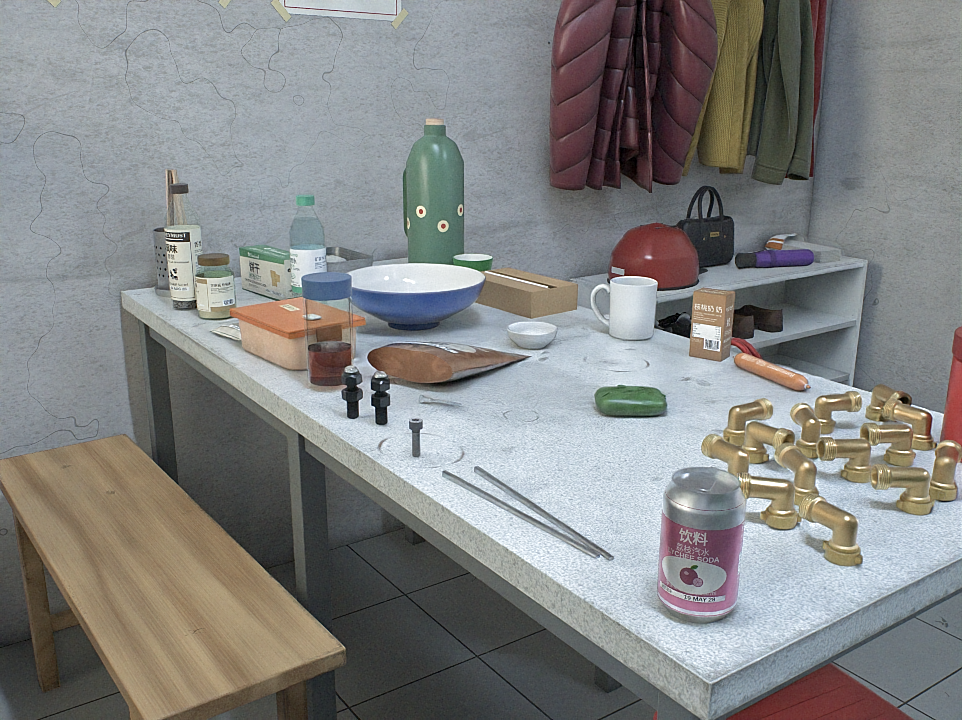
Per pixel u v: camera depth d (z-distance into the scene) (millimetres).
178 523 1587
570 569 860
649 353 1531
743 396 1327
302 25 2070
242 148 2060
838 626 786
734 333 2800
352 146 2207
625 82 2437
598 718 1805
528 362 1480
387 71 2211
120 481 1749
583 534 926
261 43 2029
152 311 1789
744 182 3005
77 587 1388
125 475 1776
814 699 1145
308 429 1252
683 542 754
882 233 3021
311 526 1390
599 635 802
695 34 2429
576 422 1225
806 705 1134
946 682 1917
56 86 1824
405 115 2266
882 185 2994
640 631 765
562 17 2264
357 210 2254
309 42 2088
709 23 2431
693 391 1347
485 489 1026
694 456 1117
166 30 1913
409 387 1360
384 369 1372
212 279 1699
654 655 747
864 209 3059
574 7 2252
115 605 1341
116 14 1854
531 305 1738
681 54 2459
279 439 2282
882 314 3068
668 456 1117
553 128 2389
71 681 1909
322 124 2152
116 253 1962
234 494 2249
